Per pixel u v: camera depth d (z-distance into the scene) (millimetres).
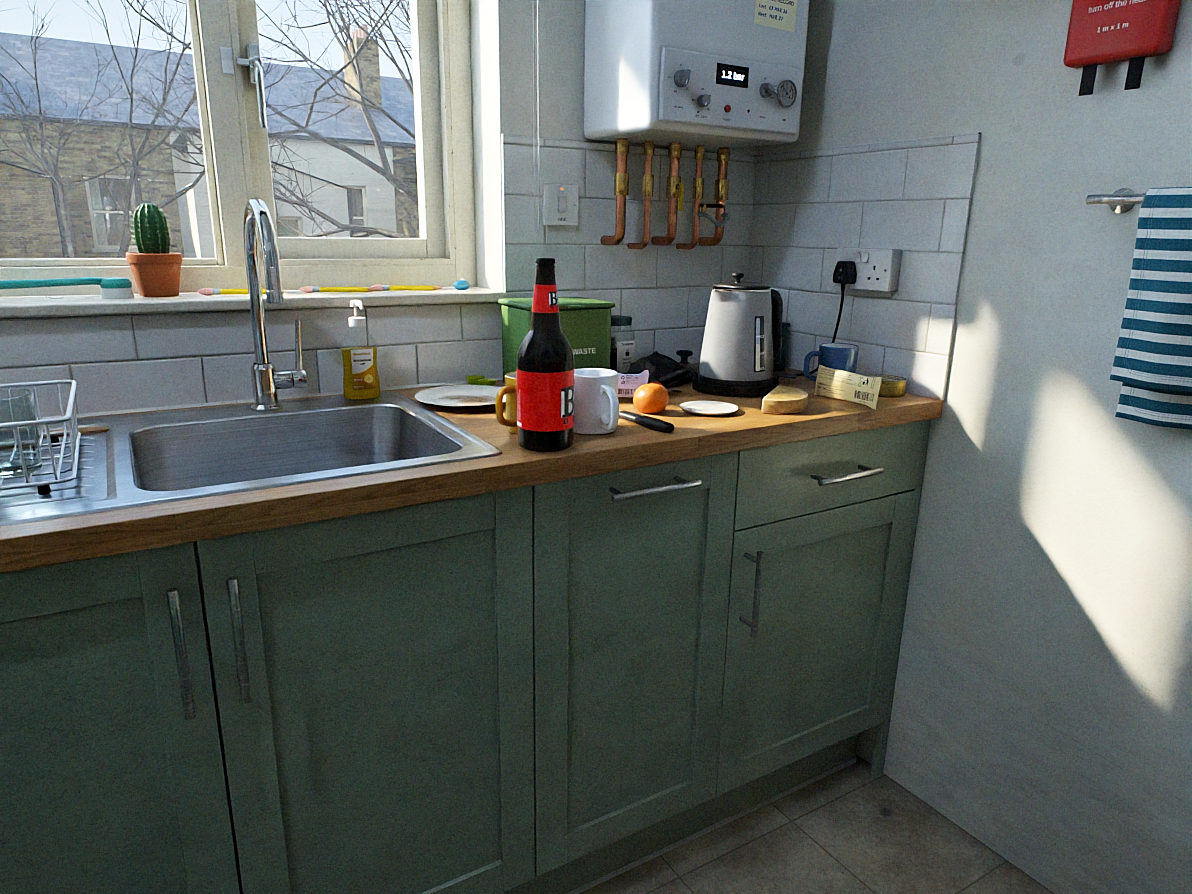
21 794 909
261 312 1357
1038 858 1547
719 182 1820
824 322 1829
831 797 1778
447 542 1118
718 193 1827
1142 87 1227
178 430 1298
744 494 1392
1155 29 1166
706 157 1873
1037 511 1459
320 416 1412
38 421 925
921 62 1544
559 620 1246
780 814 1724
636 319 1881
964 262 1520
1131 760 1372
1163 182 1220
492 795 1271
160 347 1377
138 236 1387
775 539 1463
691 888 1525
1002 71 1410
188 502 933
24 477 1027
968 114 1475
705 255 1942
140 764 971
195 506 920
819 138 1784
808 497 1483
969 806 1669
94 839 964
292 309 1473
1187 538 1254
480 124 1683
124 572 902
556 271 1740
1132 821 1384
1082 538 1395
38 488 954
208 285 1524
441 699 1176
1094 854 1450
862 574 1641
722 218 1844
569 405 1160
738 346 1568
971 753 1648
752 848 1627
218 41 1437
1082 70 1298
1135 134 1244
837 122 1735
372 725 1126
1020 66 1382
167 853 1016
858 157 1689
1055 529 1434
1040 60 1352
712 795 1548
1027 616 1502
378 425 1467
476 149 1717
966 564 1601
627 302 1856
